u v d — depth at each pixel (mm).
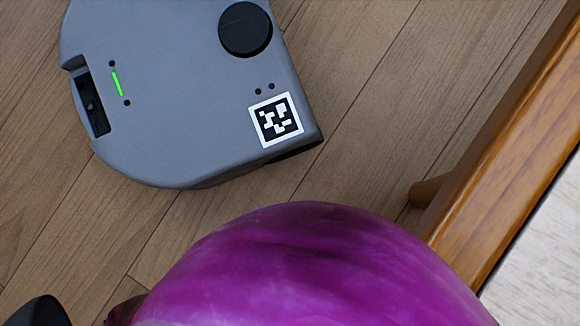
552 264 169
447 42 916
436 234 173
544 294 168
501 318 169
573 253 168
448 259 172
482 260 171
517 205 171
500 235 171
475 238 171
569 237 169
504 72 904
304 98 782
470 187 173
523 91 176
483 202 172
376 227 89
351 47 932
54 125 978
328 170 925
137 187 958
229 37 772
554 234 169
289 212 93
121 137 797
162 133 791
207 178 787
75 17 813
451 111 910
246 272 80
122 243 955
